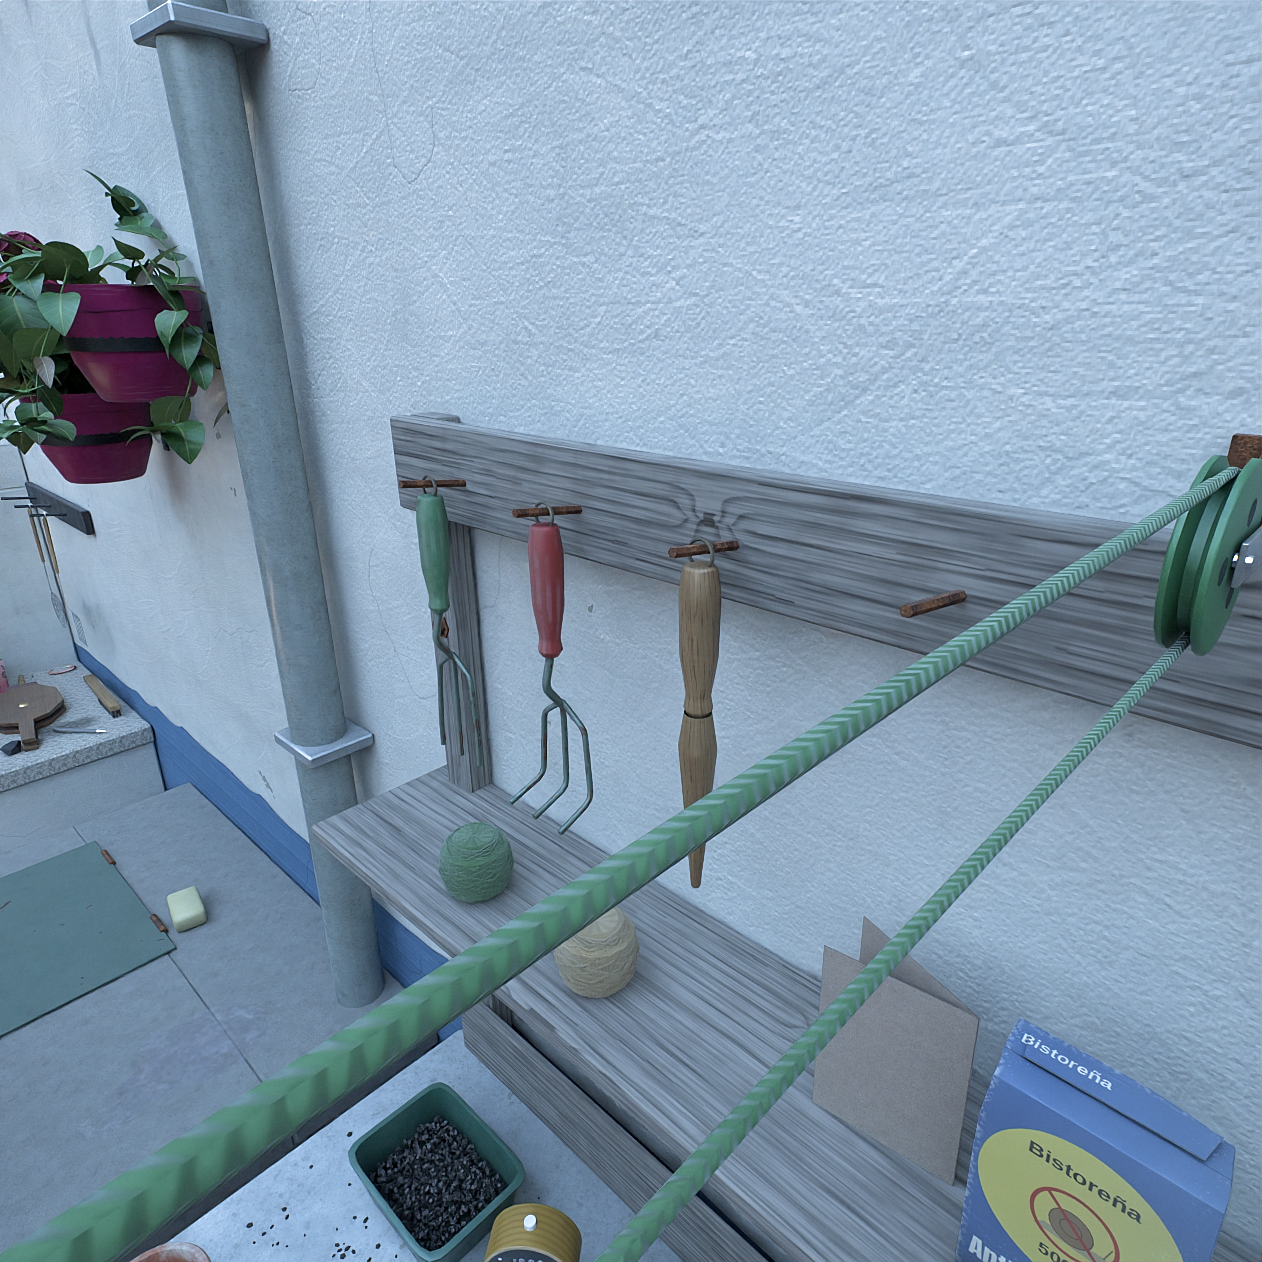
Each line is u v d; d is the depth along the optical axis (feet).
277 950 5.110
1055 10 1.474
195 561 5.390
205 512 5.025
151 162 4.186
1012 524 1.557
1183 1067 1.819
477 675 3.307
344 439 3.620
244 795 6.029
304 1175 3.476
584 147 2.270
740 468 1.990
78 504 6.989
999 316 1.660
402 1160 3.475
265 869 5.832
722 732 2.505
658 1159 3.403
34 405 3.955
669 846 0.358
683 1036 2.301
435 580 2.723
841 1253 1.792
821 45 1.762
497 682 3.300
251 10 3.205
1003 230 1.616
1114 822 1.773
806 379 1.990
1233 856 1.636
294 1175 3.478
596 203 2.293
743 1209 1.920
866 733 2.145
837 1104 2.065
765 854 2.518
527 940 0.307
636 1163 3.192
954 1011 1.776
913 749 2.061
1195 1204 1.347
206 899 5.556
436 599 2.756
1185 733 1.633
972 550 1.623
